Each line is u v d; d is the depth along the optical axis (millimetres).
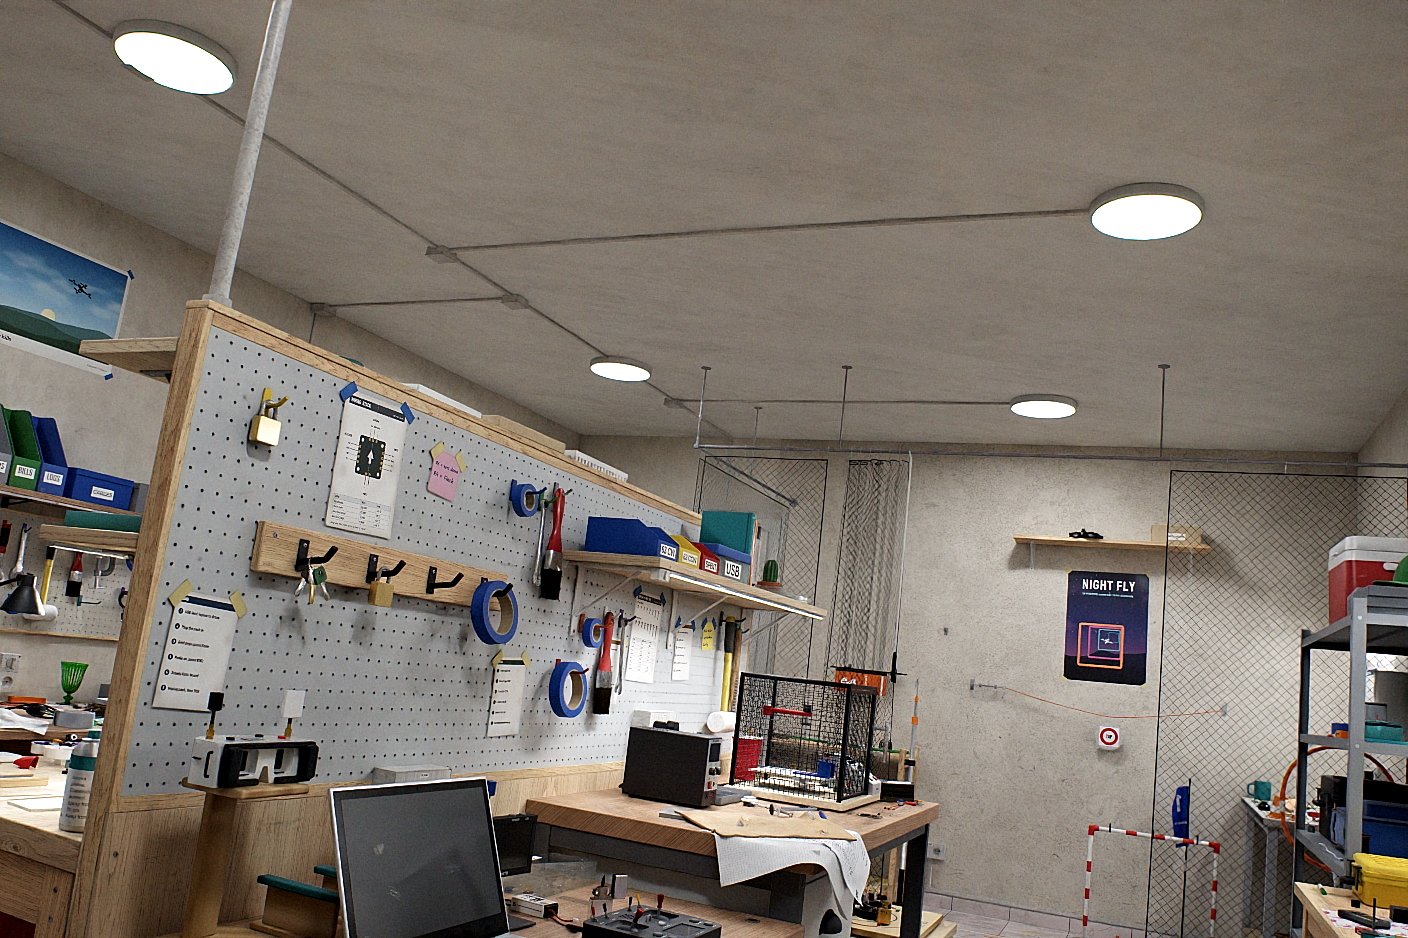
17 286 3642
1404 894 2440
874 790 2705
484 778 1551
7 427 3466
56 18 2675
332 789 1264
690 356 5100
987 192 3078
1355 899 2562
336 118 3080
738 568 2554
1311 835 3649
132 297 4070
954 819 5791
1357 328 3738
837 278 3887
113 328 3999
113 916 1255
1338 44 2197
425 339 5335
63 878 1261
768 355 4937
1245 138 2611
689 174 3193
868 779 2684
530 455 2067
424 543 1783
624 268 4038
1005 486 6055
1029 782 5679
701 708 2876
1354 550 3565
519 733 2066
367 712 1666
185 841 1352
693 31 2456
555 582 2114
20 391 3671
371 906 1260
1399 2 2039
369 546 1632
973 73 2489
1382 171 2673
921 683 6014
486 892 1470
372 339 5333
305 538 1508
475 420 1897
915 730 5600
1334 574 3766
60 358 3804
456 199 3570
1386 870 2466
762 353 4917
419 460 1764
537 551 2075
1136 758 5497
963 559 6064
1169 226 3047
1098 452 5891
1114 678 5619
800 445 6600
